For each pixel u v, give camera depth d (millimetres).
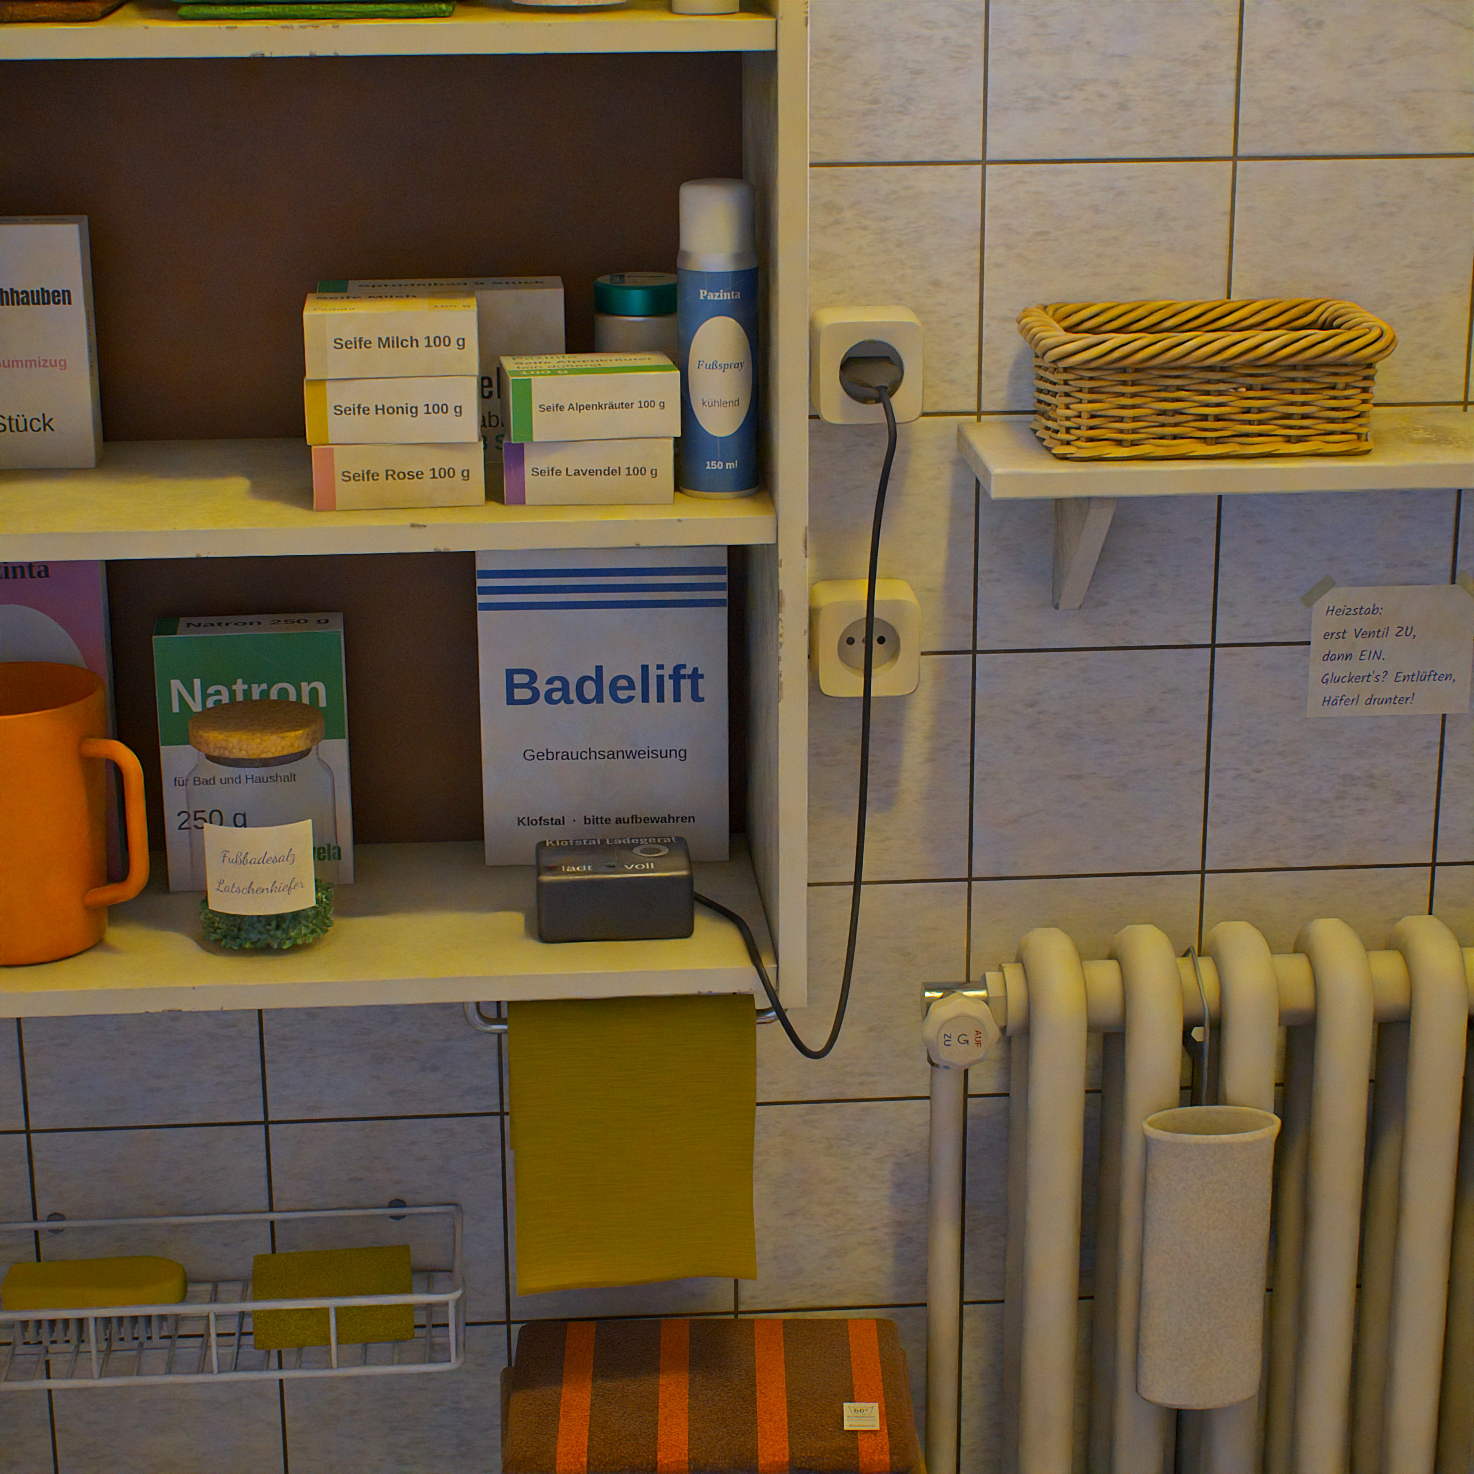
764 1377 1901
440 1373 2042
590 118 1791
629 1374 1904
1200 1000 1904
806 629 1658
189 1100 1967
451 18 1573
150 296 1803
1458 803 1974
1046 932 1909
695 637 1838
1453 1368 2051
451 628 1879
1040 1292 1929
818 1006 1982
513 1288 2027
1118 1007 1900
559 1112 1815
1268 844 1972
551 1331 1957
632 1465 1816
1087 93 1815
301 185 1790
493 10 1621
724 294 1641
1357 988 1885
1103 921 1979
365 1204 1999
